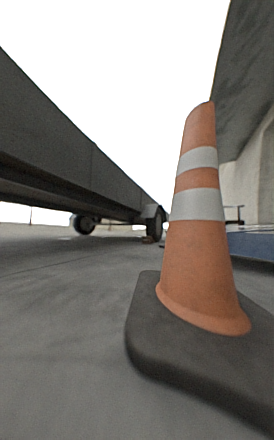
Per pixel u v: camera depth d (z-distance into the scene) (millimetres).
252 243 494
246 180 3013
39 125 508
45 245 902
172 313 186
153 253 786
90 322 186
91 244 1073
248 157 3019
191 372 119
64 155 592
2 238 1280
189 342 143
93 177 750
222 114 2484
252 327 179
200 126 230
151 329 155
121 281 331
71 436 100
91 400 113
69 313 203
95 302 233
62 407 111
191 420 108
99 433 101
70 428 103
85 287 289
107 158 876
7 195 1173
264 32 1718
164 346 135
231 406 113
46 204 1444
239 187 3414
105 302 234
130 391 117
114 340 159
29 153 476
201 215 198
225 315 172
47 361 139
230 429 109
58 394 117
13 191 1077
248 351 144
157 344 137
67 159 605
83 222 2484
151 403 113
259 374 126
